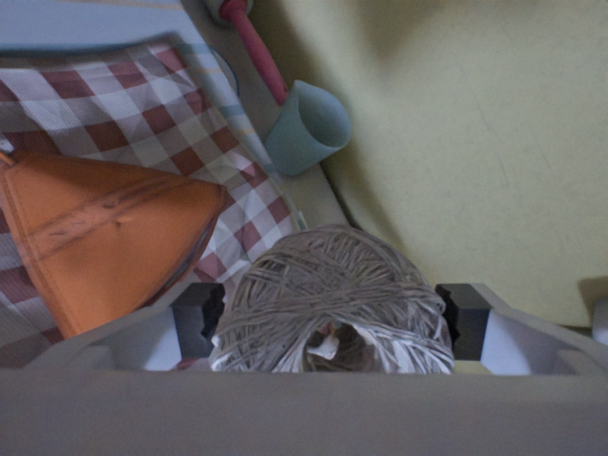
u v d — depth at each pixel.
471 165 0.260
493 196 0.257
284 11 0.335
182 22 0.191
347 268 0.074
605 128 0.191
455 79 0.241
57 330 0.120
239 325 0.070
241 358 0.070
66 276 0.118
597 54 0.180
